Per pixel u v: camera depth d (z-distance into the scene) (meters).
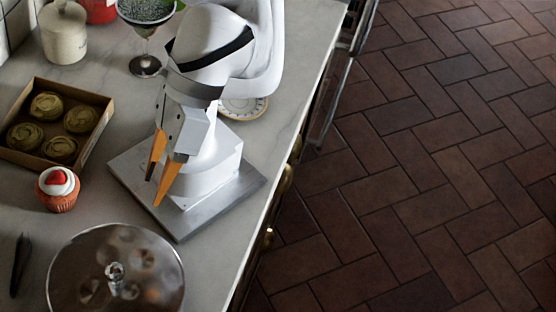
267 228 1.725
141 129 1.198
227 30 0.739
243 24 0.763
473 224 2.315
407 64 2.813
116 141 1.171
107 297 0.880
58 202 1.017
